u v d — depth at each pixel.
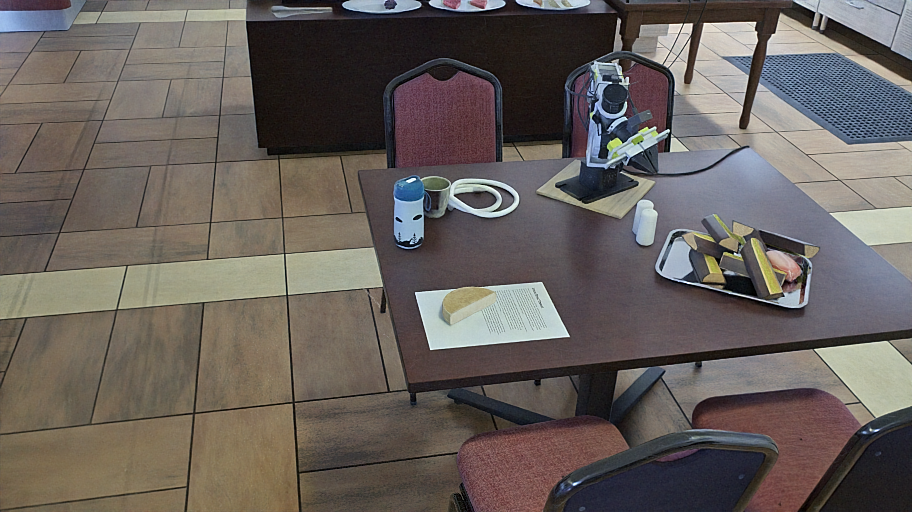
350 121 4.156
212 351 2.863
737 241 1.969
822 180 4.188
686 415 2.673
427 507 2.316
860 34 6.417
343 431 2.557
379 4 4.088
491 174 2.407
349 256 3.417
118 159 4.106
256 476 2.390
